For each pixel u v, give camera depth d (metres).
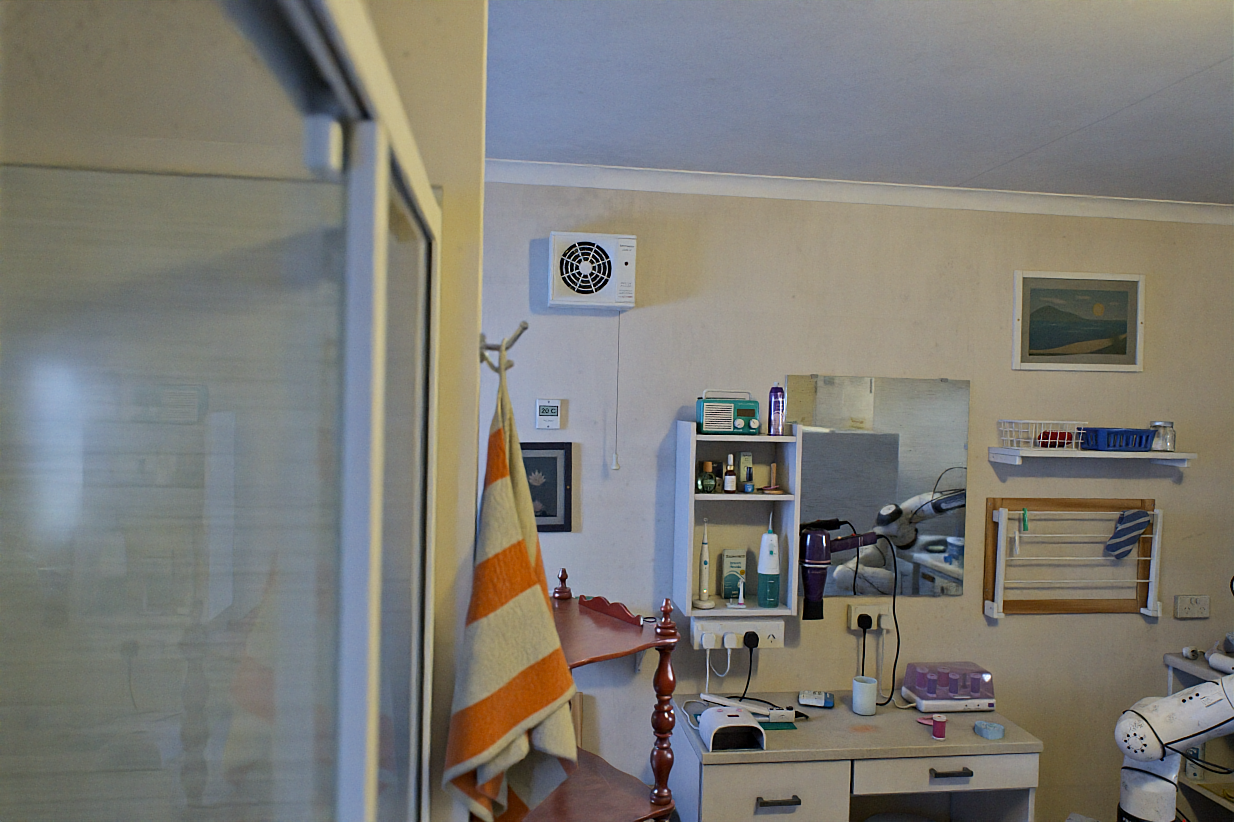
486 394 2.526
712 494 2.423
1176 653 2.848
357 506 0.587
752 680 2.661
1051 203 2.736
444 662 1.105
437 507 1.098
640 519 2.599
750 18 1.513
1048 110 1.945
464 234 1.094
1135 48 1.599
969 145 2.222
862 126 2.090
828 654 2.693
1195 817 2.864
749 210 2.619
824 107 1.962
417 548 1.059
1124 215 2.783
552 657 1.124
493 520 1.104
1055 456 2.588
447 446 1.098
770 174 2.556
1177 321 2.828
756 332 2.633
